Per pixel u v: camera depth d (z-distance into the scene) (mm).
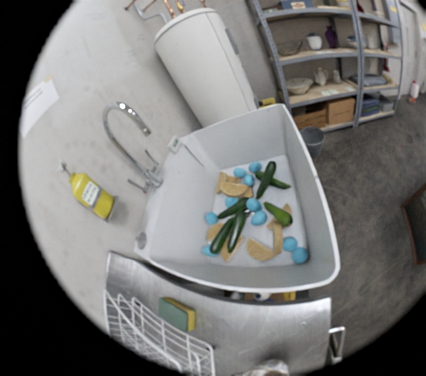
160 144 596
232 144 704
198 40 453
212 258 464
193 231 473
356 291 306
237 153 747
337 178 1027
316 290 476
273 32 1002
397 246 329
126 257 218
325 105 1287
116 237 235
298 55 904
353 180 934
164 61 532
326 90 1143
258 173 661
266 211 556
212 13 411
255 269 350
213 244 438
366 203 742
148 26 460
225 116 755
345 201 857
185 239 415
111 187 291
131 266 211
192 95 662
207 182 696
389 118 1097
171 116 716
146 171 406
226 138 678
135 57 424
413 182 512
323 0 572
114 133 341
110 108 203
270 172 583
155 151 554
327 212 206
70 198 115
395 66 816
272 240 454
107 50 236
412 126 787
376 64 960
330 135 1391
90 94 214
